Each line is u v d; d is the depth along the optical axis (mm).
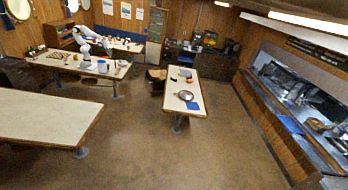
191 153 2582
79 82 3553
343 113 3369
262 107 3452
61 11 3283
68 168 1988
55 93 3085
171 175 2198
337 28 835
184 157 2489
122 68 3026
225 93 4628
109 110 3010
